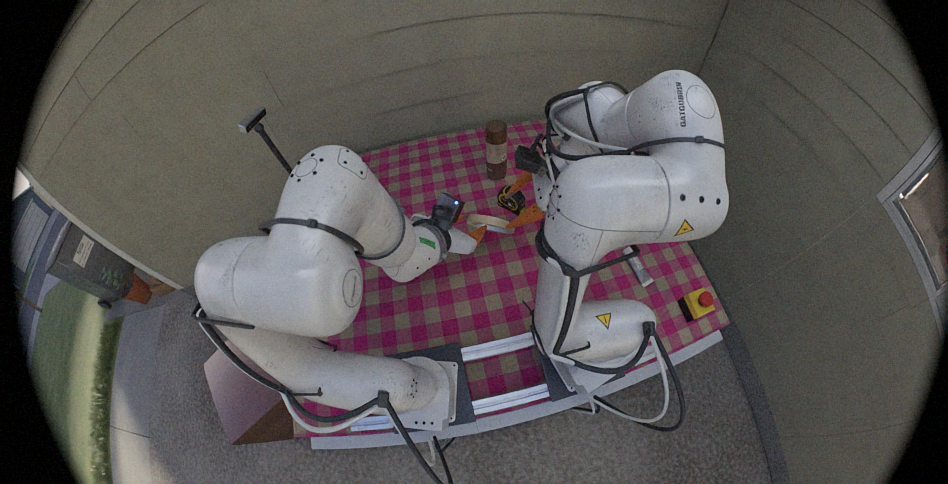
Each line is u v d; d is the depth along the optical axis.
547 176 0.480
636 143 0.243
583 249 0.201
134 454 0.749
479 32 0.768
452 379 0.512
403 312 0.649
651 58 0.941
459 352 0.560
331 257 0.167
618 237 0.194
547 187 0.472
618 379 0.539
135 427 0.876
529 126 1.023
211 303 0.153
